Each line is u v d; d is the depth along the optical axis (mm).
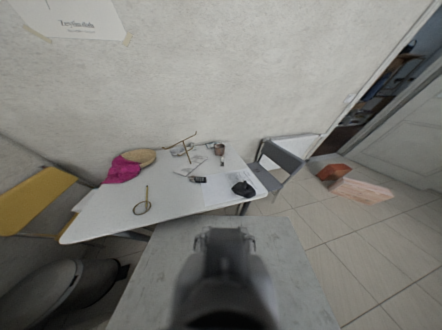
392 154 1434
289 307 312
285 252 413
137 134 780
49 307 447
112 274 702
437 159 1174
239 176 638
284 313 304
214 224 496
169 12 450
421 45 2395
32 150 691
